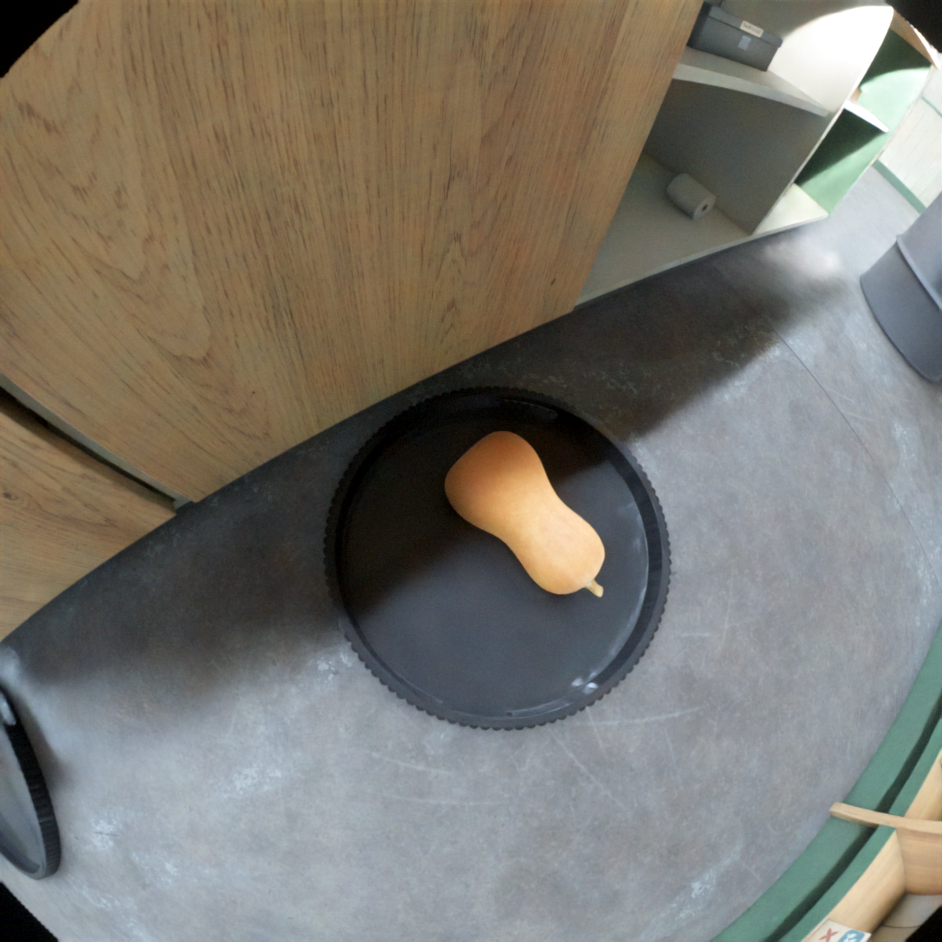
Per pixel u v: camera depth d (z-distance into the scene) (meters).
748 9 0.352
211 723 0.420
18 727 0.330
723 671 0.513
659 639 0.522
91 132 0.094
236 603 0.479
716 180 0.702
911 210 1.709
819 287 0.889
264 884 0.347
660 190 0.724
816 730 0.487
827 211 0.881
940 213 0.562
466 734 0.457
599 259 0.605
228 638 0.462
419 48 0.154
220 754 0.408
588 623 0.509
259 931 0.312
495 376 0.640
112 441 0.256
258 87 0.132
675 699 0.495
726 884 0.390
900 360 0.854
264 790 0.400
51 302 0.145
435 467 0.562
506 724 0.422
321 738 0.435
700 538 0.582
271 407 0.357
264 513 0.525
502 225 0.326
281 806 0.396
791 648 0.533
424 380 0.623
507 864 0.399
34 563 0.275
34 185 0.090
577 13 0.161
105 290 0.168
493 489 0.436
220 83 0.118
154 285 0.189
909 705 0.486
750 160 0.608
